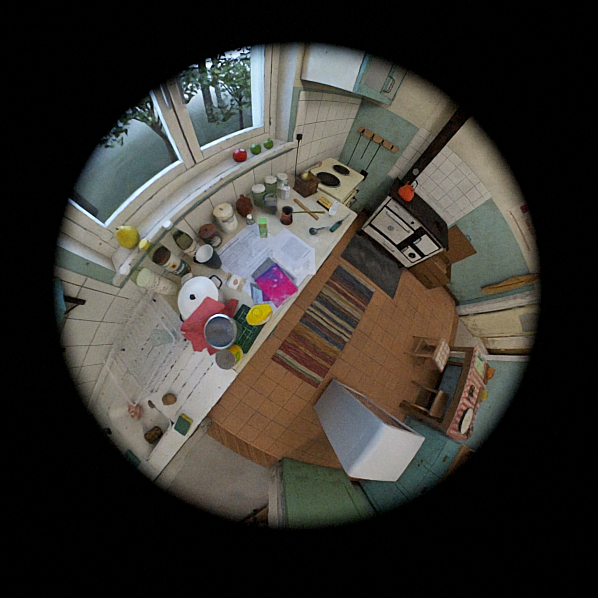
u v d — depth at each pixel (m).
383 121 0.737
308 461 0.994
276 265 0.606
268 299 0.592
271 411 1.150
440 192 1.049
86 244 0.201
